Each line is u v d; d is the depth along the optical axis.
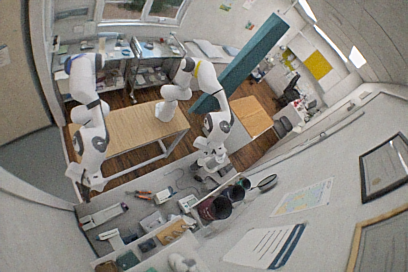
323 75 3.862
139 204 0.985
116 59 1.509
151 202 1.034
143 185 1.065
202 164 1.218
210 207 0.753
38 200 0.322
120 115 1.255
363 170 0.383
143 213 0.968
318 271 0.204
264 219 0.656
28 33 0.544
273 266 0.321
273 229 0.523
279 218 0.577
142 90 2.566
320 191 0.539
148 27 1.817
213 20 2.286
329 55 3.479
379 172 0.301
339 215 0.327
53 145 1.443
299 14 2.971
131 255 0.502
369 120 0.687
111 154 1.074
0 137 0.771
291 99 4.312
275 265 0.320
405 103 0.361
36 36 0.553
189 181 1.258
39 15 0.439
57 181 1.309
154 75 2.453
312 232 0.354
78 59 0.478
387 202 0.192
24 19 0.377
